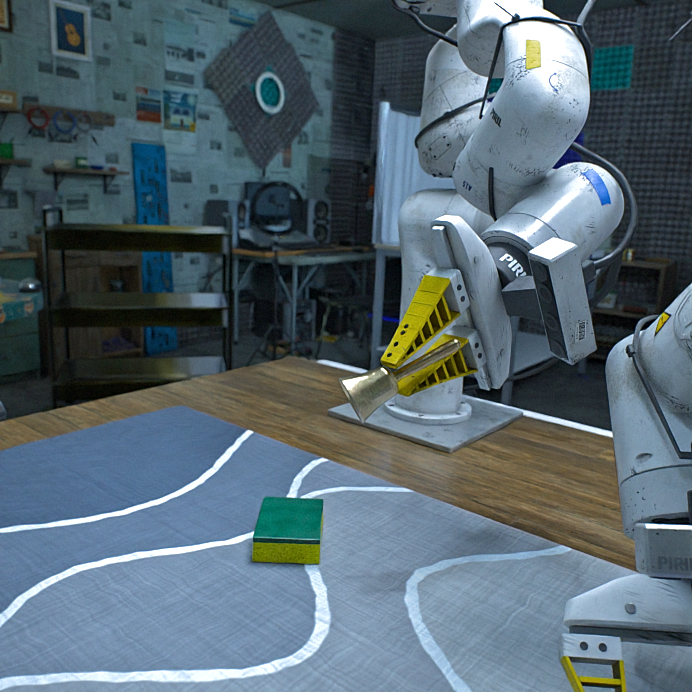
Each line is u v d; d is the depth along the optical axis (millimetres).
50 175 4180
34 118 4048
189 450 812
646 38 4828
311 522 599
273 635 482
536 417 1006
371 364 4380
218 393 1046
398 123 4229
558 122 523
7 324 3910
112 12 4310
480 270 496
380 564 581
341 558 587
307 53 5692
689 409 411
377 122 6393
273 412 968
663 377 411
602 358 4980
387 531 638
